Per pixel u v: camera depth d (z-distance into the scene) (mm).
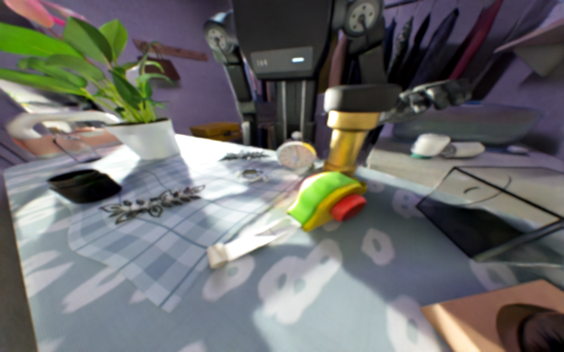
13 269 205
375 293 108
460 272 119
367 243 144
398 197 206
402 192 216
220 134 1808
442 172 384
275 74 510
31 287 118
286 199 208
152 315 100
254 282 116
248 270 125
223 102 2211
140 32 1329
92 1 1093
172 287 114
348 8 369
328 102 178
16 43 199
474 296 90
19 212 198
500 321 86
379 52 440
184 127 1907
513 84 750
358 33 405
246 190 227
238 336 90
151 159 351
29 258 139
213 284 116
